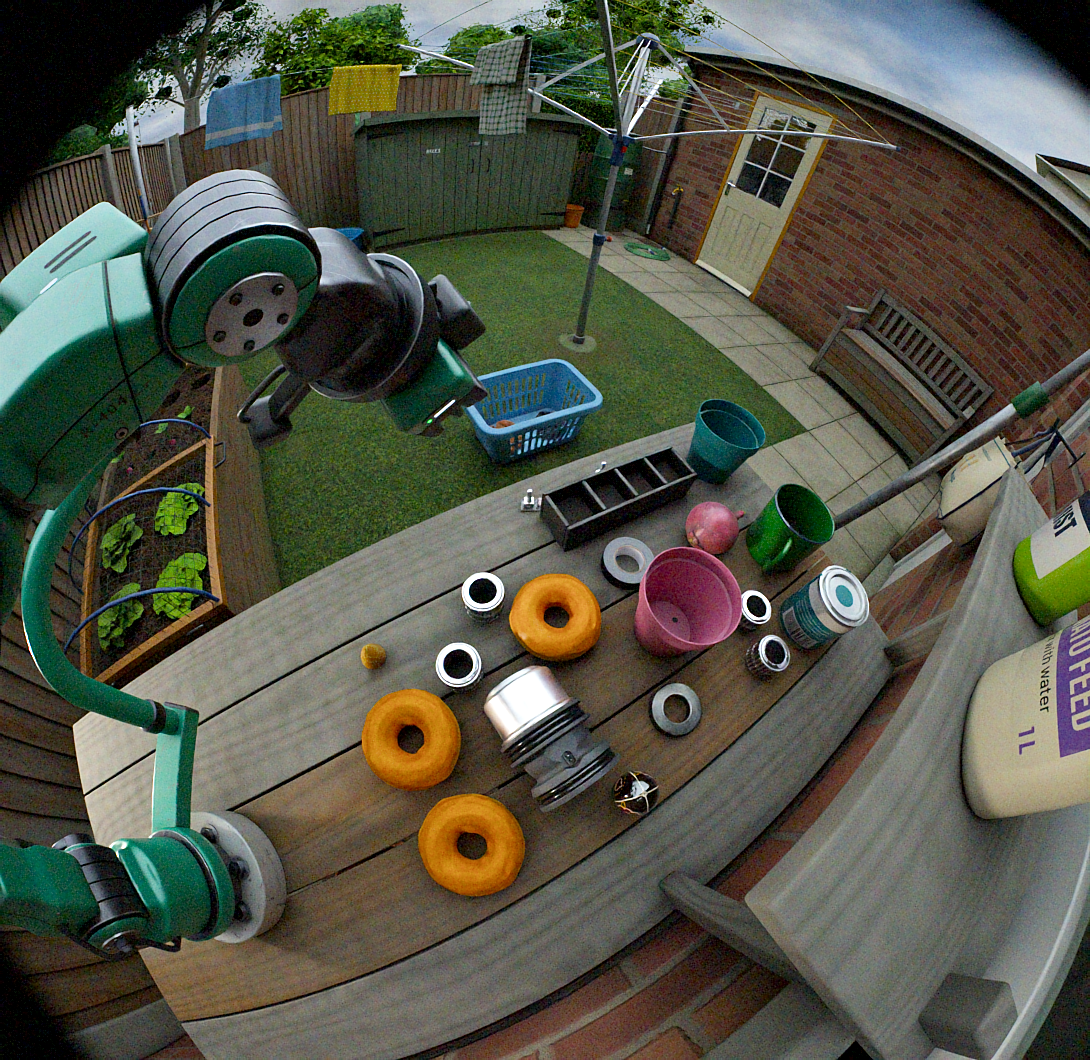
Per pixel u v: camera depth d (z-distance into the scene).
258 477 1.337
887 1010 0.065
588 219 3.515
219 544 0.785
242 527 1.001
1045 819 0.107
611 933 0.317
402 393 0.139
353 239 2.386
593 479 0.515
